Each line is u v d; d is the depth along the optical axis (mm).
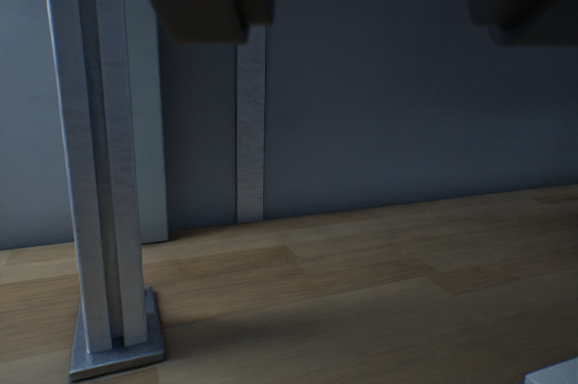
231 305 345
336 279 395
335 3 538
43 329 306
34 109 435
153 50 421
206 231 515
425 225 554
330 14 539
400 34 588
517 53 685
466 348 294
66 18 218
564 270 425
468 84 660
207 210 539
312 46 540
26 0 410
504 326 323
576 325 327
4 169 438
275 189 570
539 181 789
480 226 554
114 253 270
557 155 790
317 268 418
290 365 272
